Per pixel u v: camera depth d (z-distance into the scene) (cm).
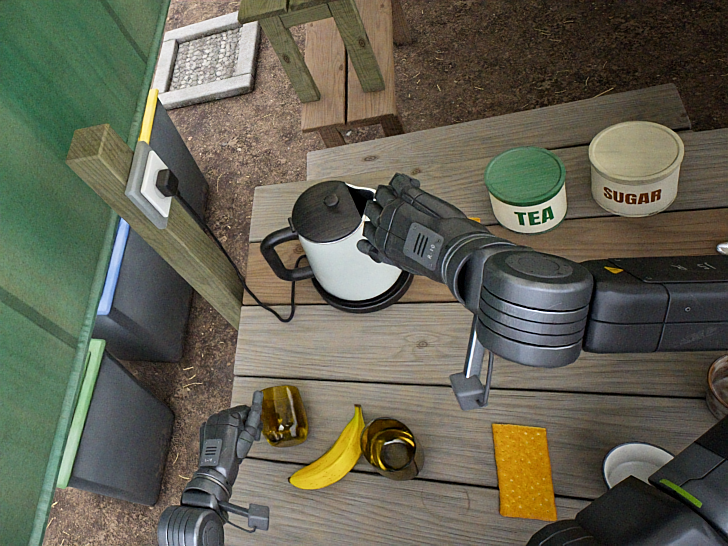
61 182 116.6
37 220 109.7
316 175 171.2
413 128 213.8
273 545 101.4
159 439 193.1
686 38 182.4
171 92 282.7
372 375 107.3
